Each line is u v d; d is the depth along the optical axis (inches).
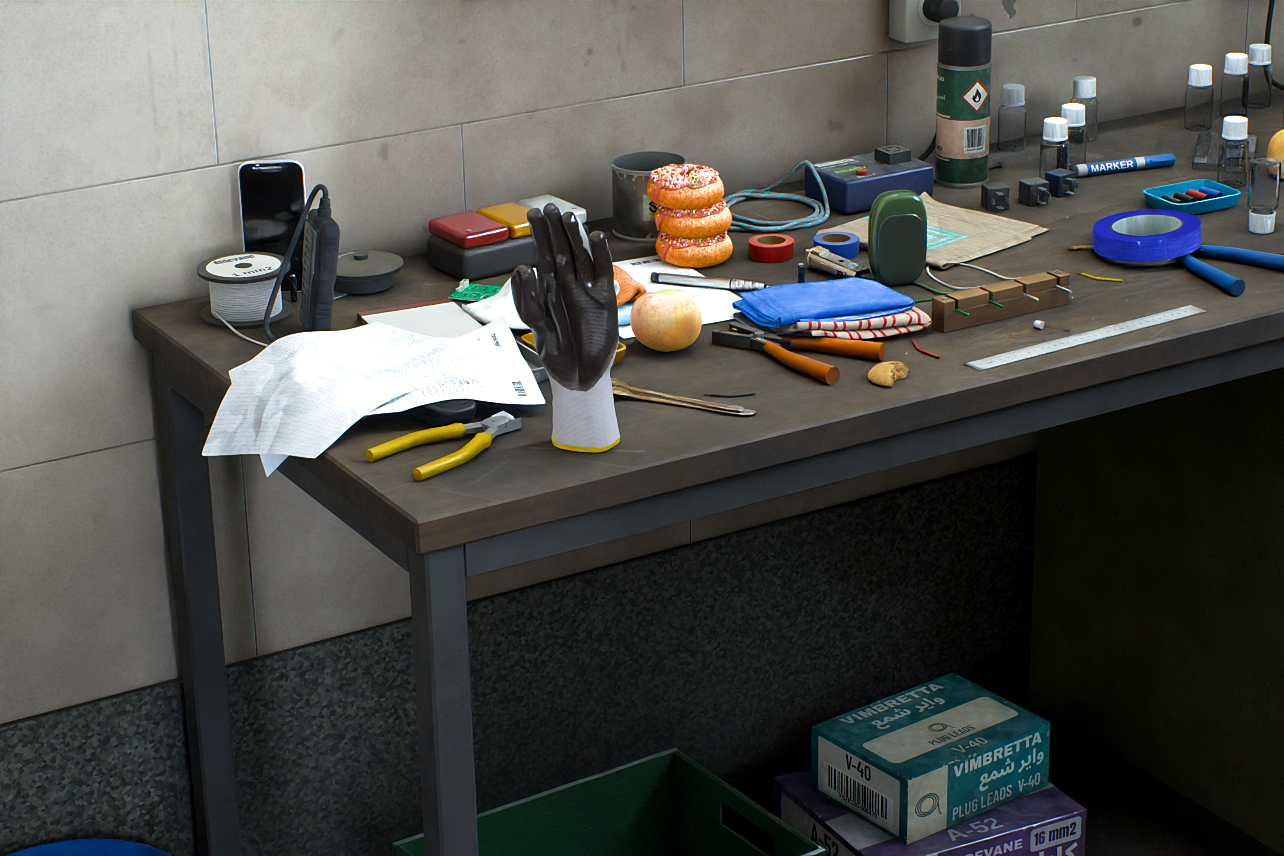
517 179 126.07
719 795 129.75
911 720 134.82
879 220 116.86
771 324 111.97
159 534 122.14
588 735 137.88
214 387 110.41
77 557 120.39
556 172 127.04
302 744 129.15
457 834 101.35
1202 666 136.60
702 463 101.19
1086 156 136.62
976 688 137.90
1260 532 130.75
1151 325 112.82
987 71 130.28
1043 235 124.64
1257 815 135.28
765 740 144.13
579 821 130.40
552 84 125.48
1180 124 141.85
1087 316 114.14
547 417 104.54
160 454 120.93
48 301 115.98
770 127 132.53
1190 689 137.80
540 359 100.36
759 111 131.90
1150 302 115.65
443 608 97.91
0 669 120.13
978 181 131.96
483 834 127.31
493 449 101.59
